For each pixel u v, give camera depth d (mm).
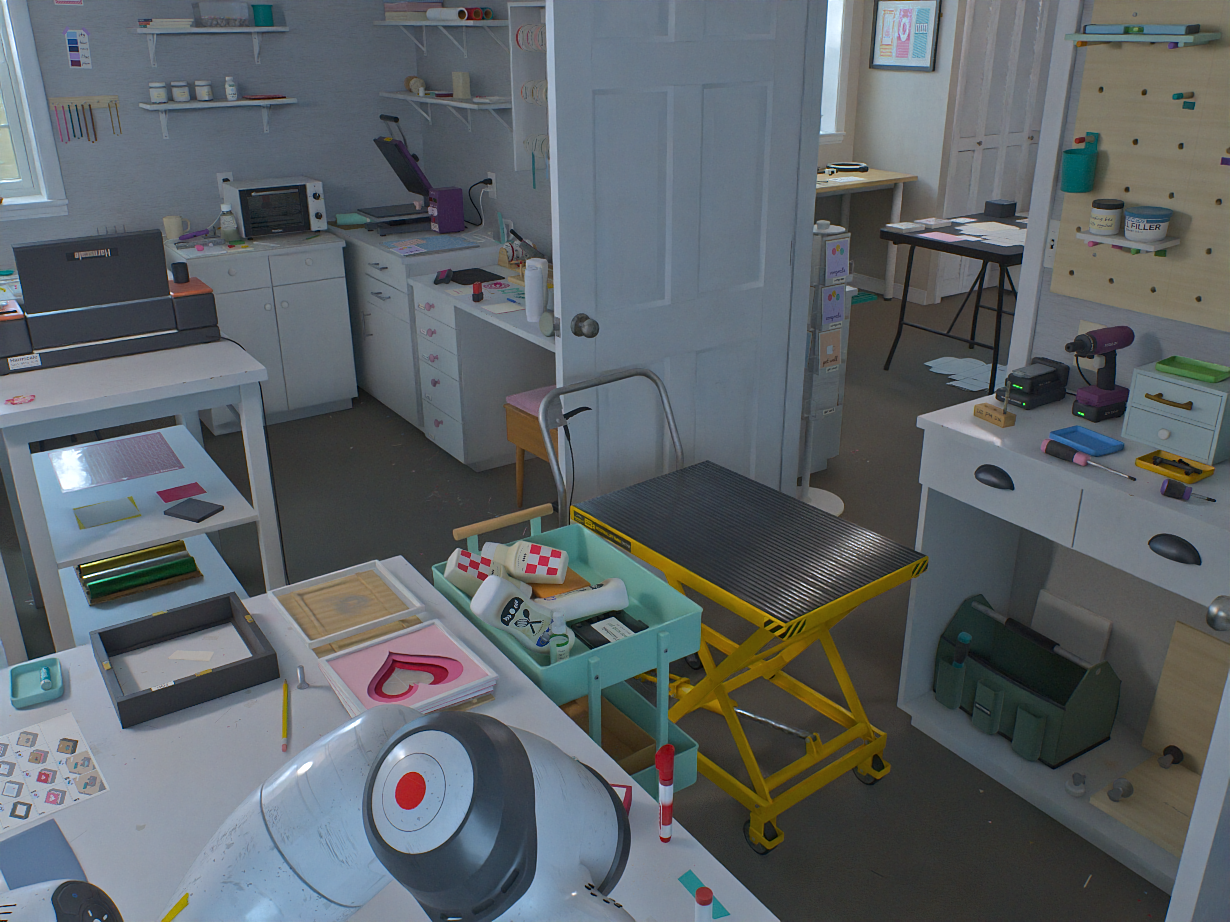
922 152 6601
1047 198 2528
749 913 1199
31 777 1422
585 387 2730
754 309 3298
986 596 2807
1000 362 5710
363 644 1662
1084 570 2659
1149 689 2580
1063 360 2606
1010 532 2773
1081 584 2676
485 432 4336
